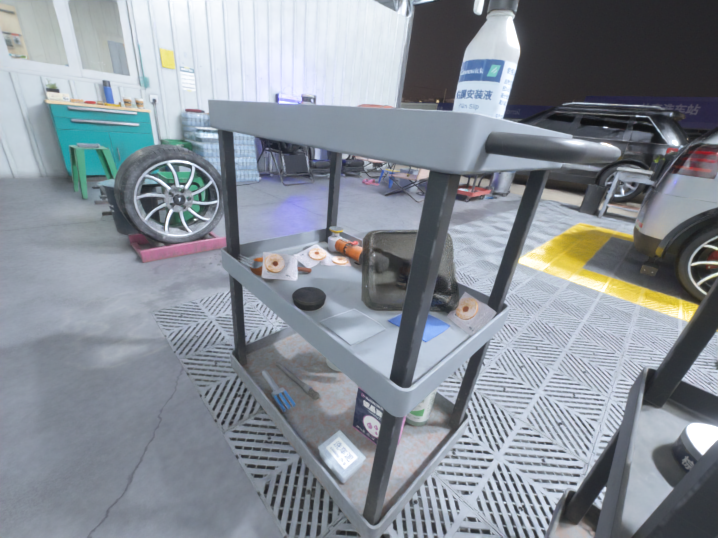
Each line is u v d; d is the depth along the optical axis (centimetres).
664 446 46.2
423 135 33.1
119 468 80.6
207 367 115.2
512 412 109.9
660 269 268.0
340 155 98.4
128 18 356.8
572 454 97.0
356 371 51.5
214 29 413.4
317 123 44.8
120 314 138.8
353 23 553.2
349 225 296.6
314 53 522.7
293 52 496.5
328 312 70.1
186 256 199.7
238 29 432.7
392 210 369.1
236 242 84.1
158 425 92.4
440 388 117.0
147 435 89.3
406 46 662.7
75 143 330.0
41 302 141.1
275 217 296.9
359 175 587.9
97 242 205.9
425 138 33.0
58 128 317.2
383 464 54.6
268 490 79.3
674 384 51.1
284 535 71.0
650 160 568.1
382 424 52.2
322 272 88.6
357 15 551.6
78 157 281.1
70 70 337.9
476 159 33.1
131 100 380.7
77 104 319.7
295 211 323.3
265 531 71.4
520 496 86.8
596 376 136.4
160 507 73.6
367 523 60.8
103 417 93.0
